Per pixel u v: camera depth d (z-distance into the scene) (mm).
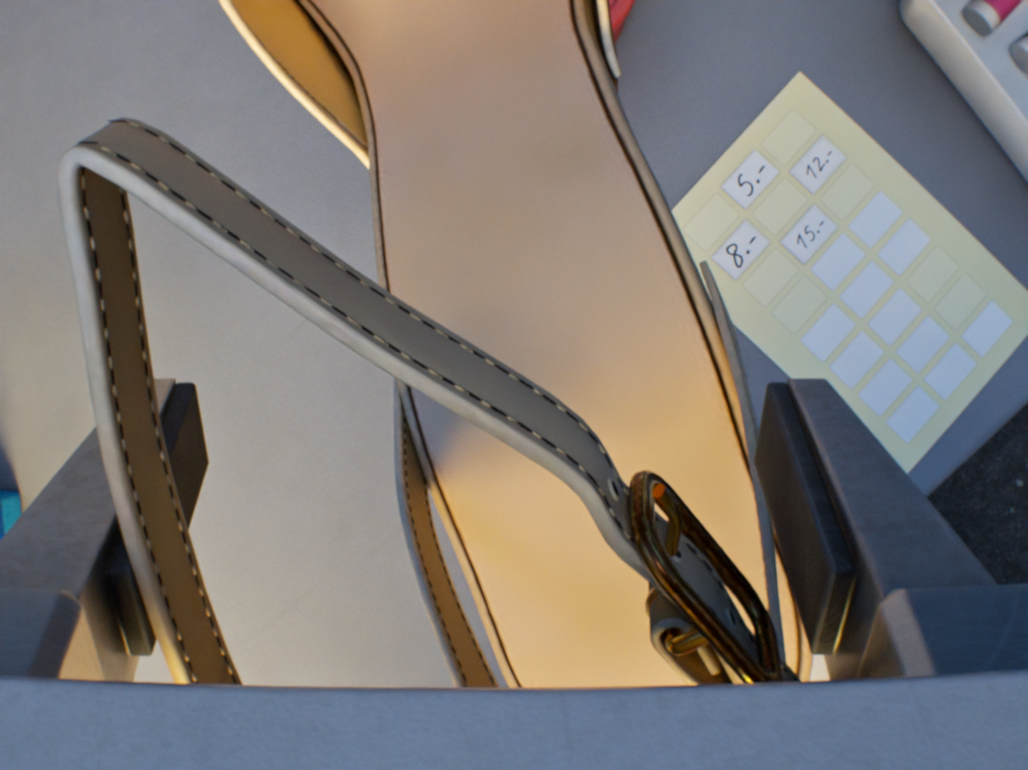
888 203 472
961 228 470
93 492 92
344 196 484
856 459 97
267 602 489
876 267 473
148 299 489
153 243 489
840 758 55
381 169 197
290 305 76
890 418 474
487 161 187
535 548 177
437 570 169
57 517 89
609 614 174
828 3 472
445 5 206
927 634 75
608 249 174
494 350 178
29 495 494
